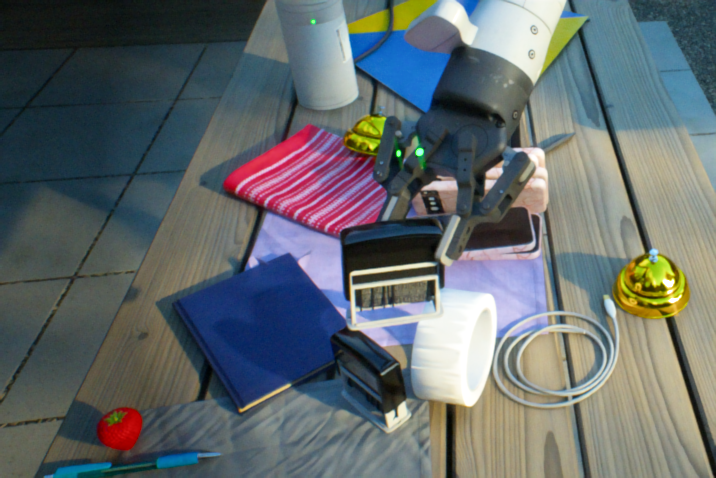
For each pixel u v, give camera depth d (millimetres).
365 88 1321
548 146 1168
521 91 676
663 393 814
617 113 1272
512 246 962
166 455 745
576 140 1204
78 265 2089
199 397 810
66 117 2679
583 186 1107
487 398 805
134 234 2192
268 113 1249
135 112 2715
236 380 802
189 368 830
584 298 925
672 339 904
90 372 824
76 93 2809
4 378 1786
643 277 898
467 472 735
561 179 1120
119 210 2277
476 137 664
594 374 833
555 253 989
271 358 826
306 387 811
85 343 1871
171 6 3431
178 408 788
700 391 817
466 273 955
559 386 819
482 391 812
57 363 1822
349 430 769
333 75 1237
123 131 2616
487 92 654
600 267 970
